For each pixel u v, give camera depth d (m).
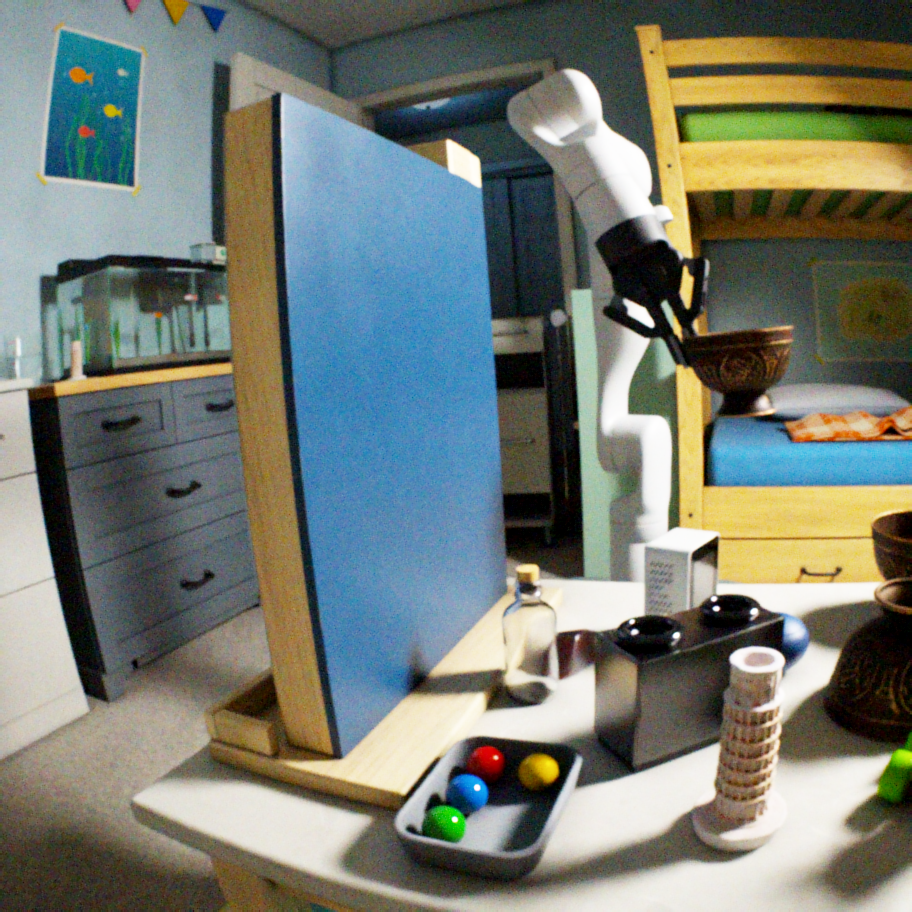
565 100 0.673
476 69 2.885
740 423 2.307
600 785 0.374
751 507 1.794
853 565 1.696
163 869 0.886
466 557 0.585
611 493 2.102
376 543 0.443
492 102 4.203
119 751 1.249
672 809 0.339
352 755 0.401
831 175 1.548
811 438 1.794
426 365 0.515
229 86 2.448
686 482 1.839
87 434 1.453
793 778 0.342
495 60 2.843
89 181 1.854
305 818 0.356
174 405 1.723
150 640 1.609
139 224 2.092
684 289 1.754
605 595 0.696
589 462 2.113
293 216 0.356
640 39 1.652
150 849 0.934
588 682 0.511
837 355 2.532
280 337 0.360
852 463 1.695
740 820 0.297
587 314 2.039
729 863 0.282
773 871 0.267
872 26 2.141
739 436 2.008
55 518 1.429
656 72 1.659
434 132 4.770
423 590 0.507
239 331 0.370
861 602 0.580
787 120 1.592
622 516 1.039
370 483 0.437
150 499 1.649
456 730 0.431
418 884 0.297
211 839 0.333
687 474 1.834
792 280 2.555
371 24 2.874
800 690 0.445
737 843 0.287
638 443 1.004
